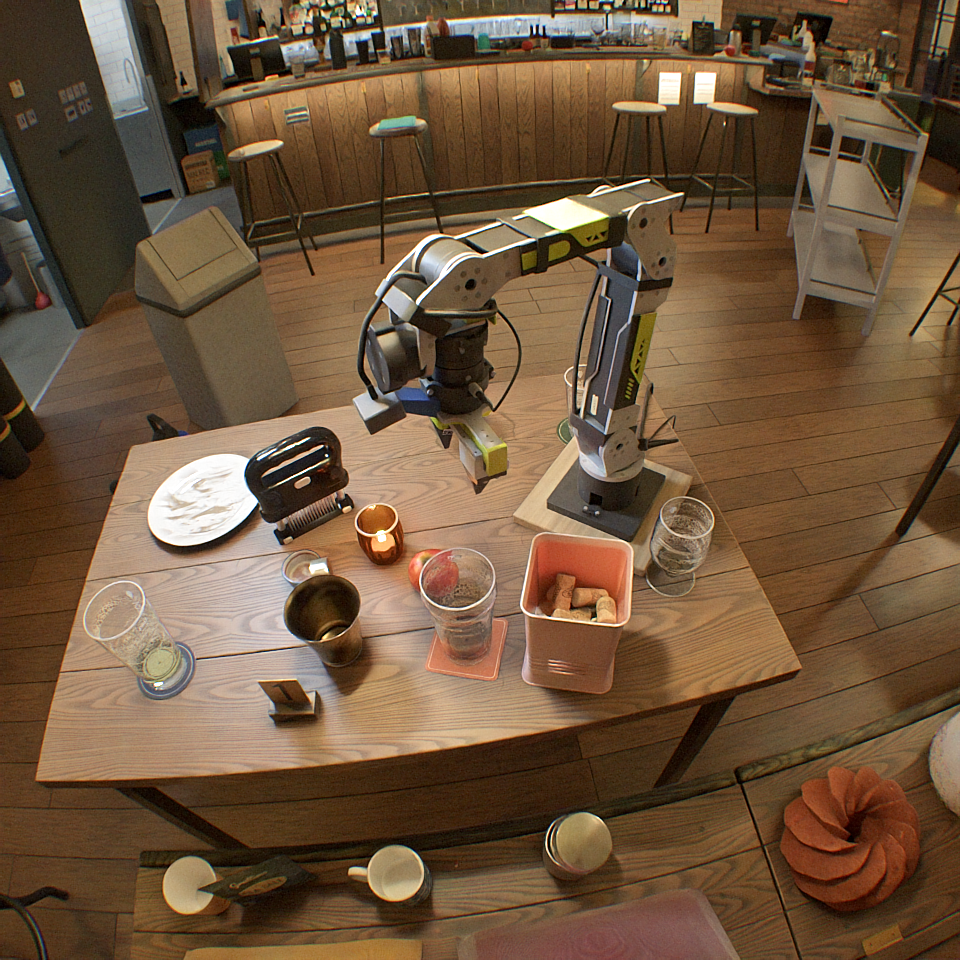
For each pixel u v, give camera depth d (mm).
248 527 958
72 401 2674
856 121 1973
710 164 3776
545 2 4447
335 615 795
